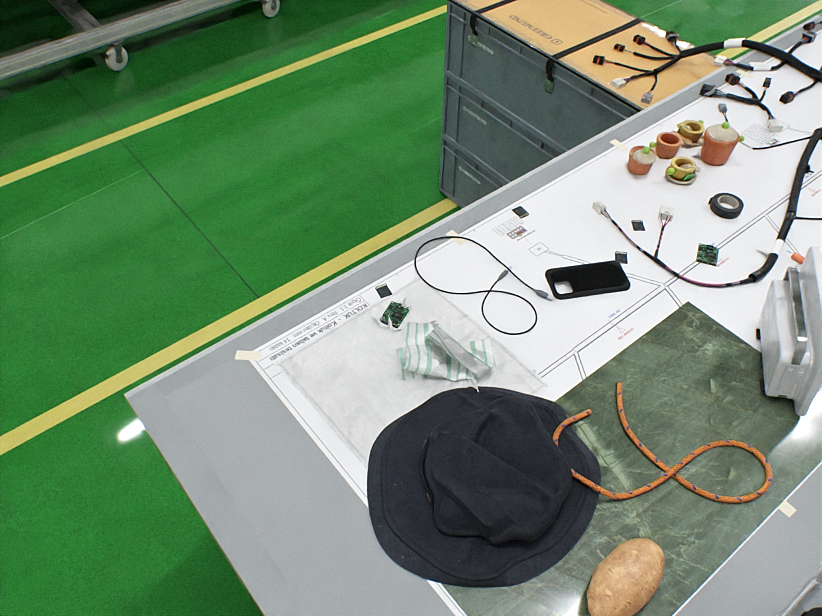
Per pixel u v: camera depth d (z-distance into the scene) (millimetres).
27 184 2987
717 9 4016
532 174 1560
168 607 1839
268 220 2833
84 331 2454
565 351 1234
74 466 2109
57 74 3566
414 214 2855
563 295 1309
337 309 1300
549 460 1001
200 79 3529
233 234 2779
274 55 3681
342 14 3976
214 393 1178
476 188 2723
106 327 2466
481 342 1218
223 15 3973
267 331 1266
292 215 2852
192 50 3718
